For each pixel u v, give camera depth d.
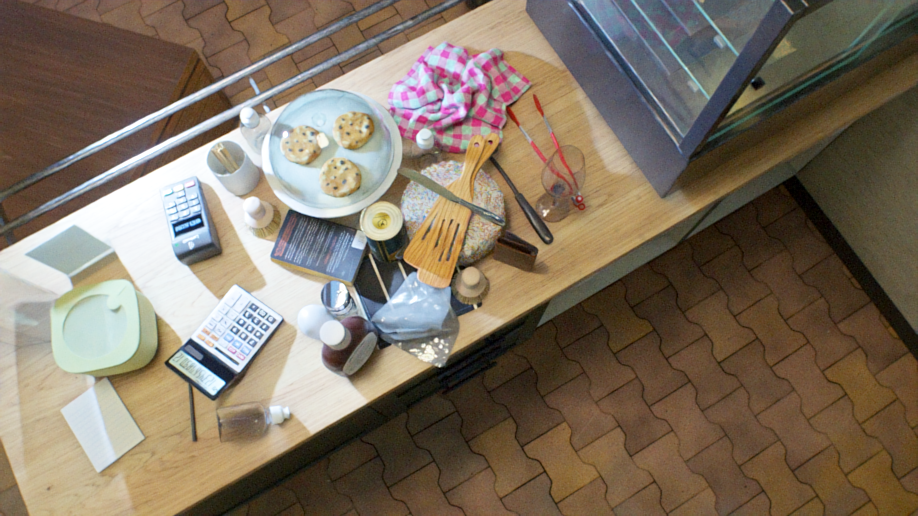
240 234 1.408
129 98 2.004
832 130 1.468
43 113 1.993
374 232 1.273
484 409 2.186
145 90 2.011
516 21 1.550
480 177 1.361
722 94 1.039
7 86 2.020
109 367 1.225
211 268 1.387
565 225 1.409
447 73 1.493
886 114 1.833
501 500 2.107
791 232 2.349
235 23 2.605
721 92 1.038
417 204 1.339
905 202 1.929
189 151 2.201
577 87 1.500
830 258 2.322
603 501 2.103
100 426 1.290
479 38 1.537
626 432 2.162
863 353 2.228
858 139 1.972
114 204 1.429
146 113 1.989
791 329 2.253
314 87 2.523
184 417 1.303
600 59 1.333
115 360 1.224
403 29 1.693
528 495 2.110
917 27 1.310
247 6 2.627
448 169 1.364
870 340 2.240
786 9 0.834
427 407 2.189
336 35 2.586
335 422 1.307
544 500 2.106
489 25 1.547
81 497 1.261
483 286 1.335
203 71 2.139
